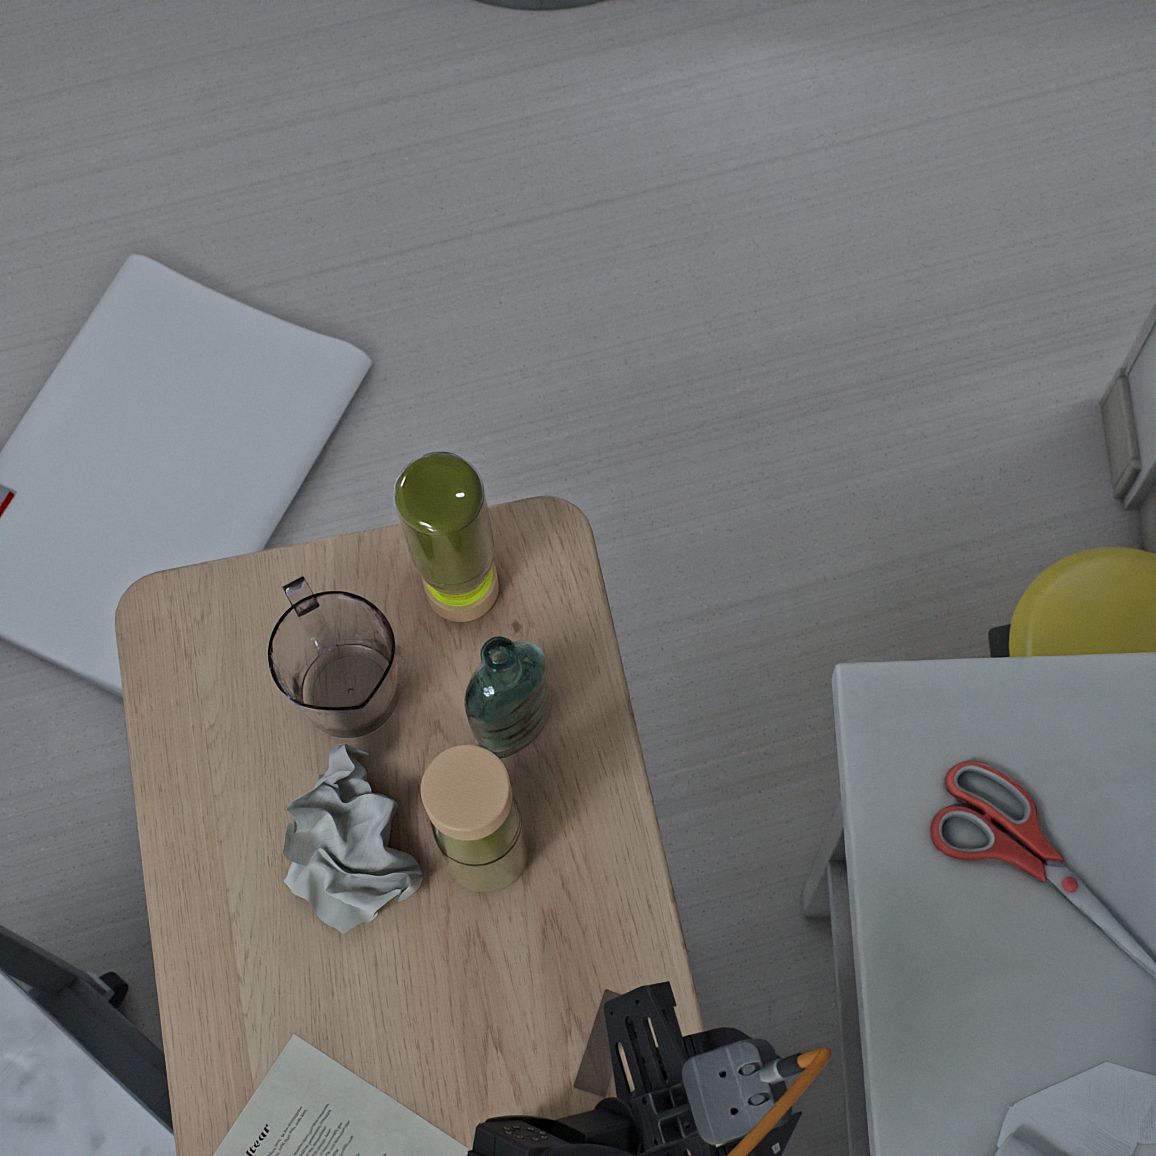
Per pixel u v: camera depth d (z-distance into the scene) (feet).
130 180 8.614
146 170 8.632
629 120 8.671
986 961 4.285
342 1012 4.422
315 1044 4.396
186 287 8.202
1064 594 6.421
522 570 4.834
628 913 4.494
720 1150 3.361
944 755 4.470
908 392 8.109
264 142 8.674
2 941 5.820
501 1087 4.349
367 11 8.941
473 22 8.902
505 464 8.026
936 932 4.312
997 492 7.921
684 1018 4.398
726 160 8.576
